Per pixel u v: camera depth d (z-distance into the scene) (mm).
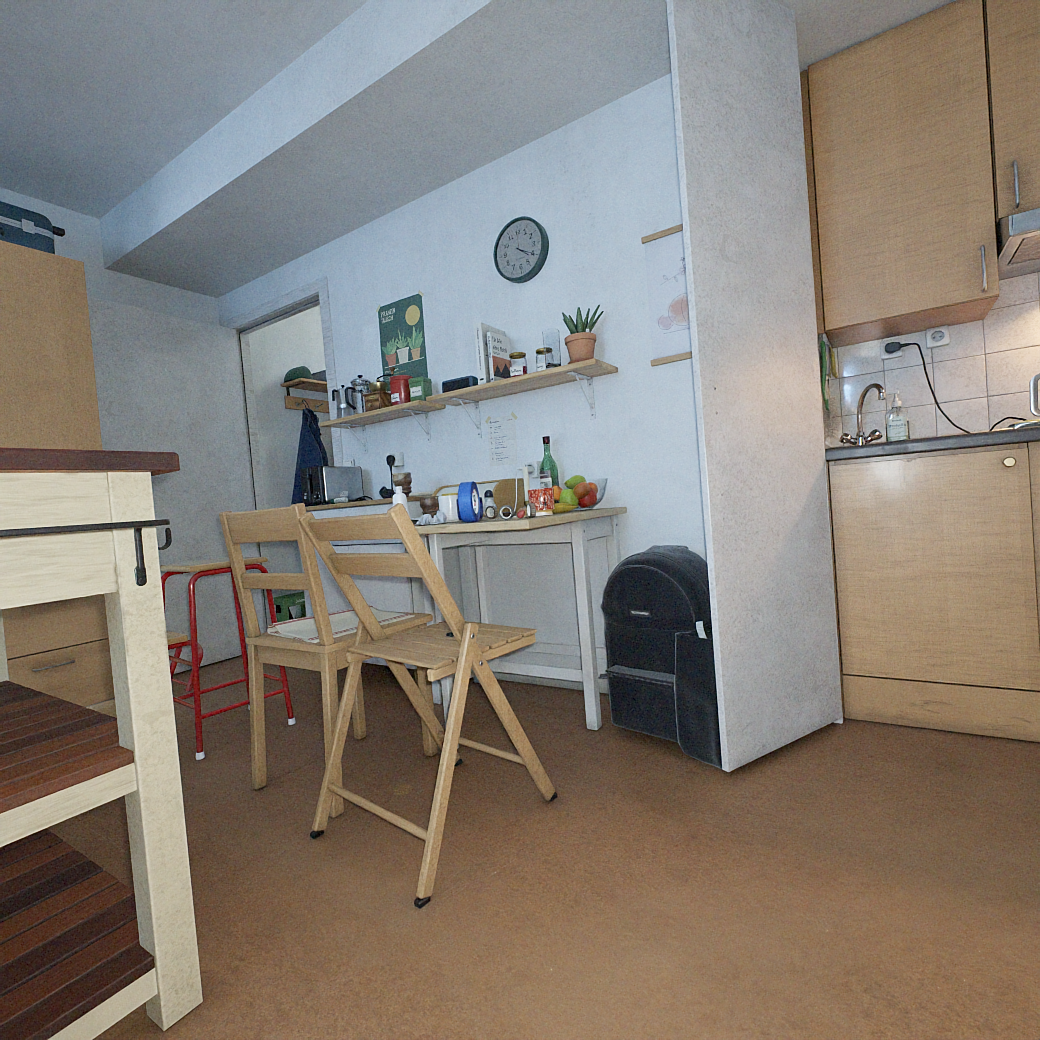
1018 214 1577
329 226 2778
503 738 1879
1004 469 1558
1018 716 1580
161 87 2157
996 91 1689
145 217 2752
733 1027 813
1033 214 1561
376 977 952
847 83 1891
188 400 3184
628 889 1114
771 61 1654
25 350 2266
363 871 1238
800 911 1021
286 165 2275
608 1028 827
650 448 2069
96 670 2409
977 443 1570
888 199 1851
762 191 1620
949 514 1631
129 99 2203
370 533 1233
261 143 2221
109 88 2141
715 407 1498
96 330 2826
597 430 2180
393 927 1063
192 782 1741
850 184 1905
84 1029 805
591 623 1880
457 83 1910
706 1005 851
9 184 2664
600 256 2126
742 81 1583
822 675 1726
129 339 2949
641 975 913
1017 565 1556
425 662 1242
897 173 1833
